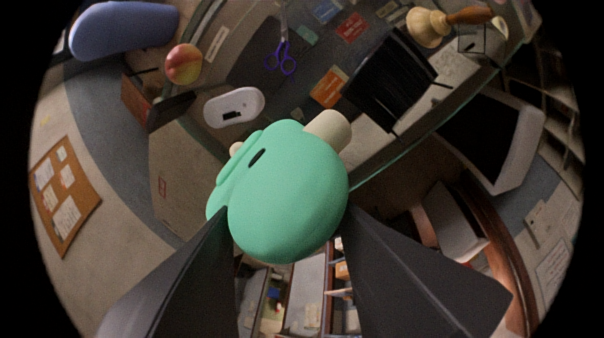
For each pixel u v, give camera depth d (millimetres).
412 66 169
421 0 252
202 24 185
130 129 799
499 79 572
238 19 777
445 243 1006
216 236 50
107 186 493
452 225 1002
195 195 480
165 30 637
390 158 324
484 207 874
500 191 386
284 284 4204
